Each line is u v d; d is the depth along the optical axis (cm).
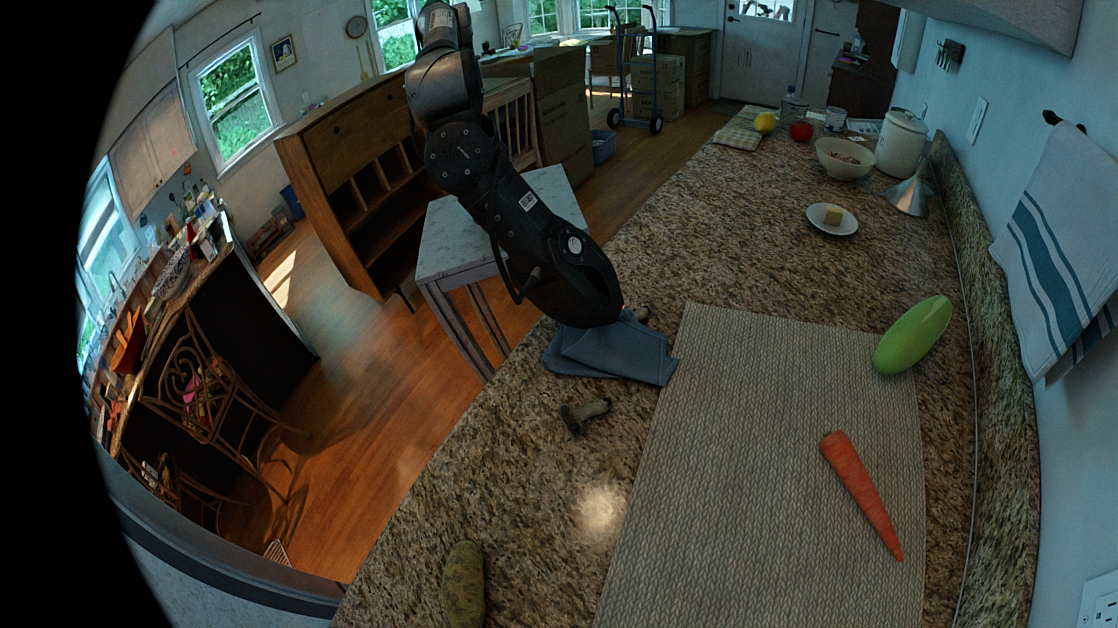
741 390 43.4
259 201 196.9
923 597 25.3
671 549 31.0
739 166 81.8
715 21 322.9
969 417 40.1
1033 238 29.6
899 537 30.5
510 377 43.8
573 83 200.4
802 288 55.7
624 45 300.6
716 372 45.1
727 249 61.3
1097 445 17.6
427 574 26.1
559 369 43.9
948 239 67.3
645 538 31.7
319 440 111.4
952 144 81.0
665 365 44.8
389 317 163.9
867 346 47.9
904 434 38.9
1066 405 24.3
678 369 45.2
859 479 32.9
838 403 42.1
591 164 252.4
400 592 23.7
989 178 56.2
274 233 217.9
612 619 25.8
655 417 40.8
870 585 27.3
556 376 44.3
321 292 174.5
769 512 33.6
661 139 303.0
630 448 38.6
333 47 207.7
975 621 19.7
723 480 36.0
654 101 294.5
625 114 347.6
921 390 43.4
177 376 49.5
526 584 27.5
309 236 219.1
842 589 27.4
